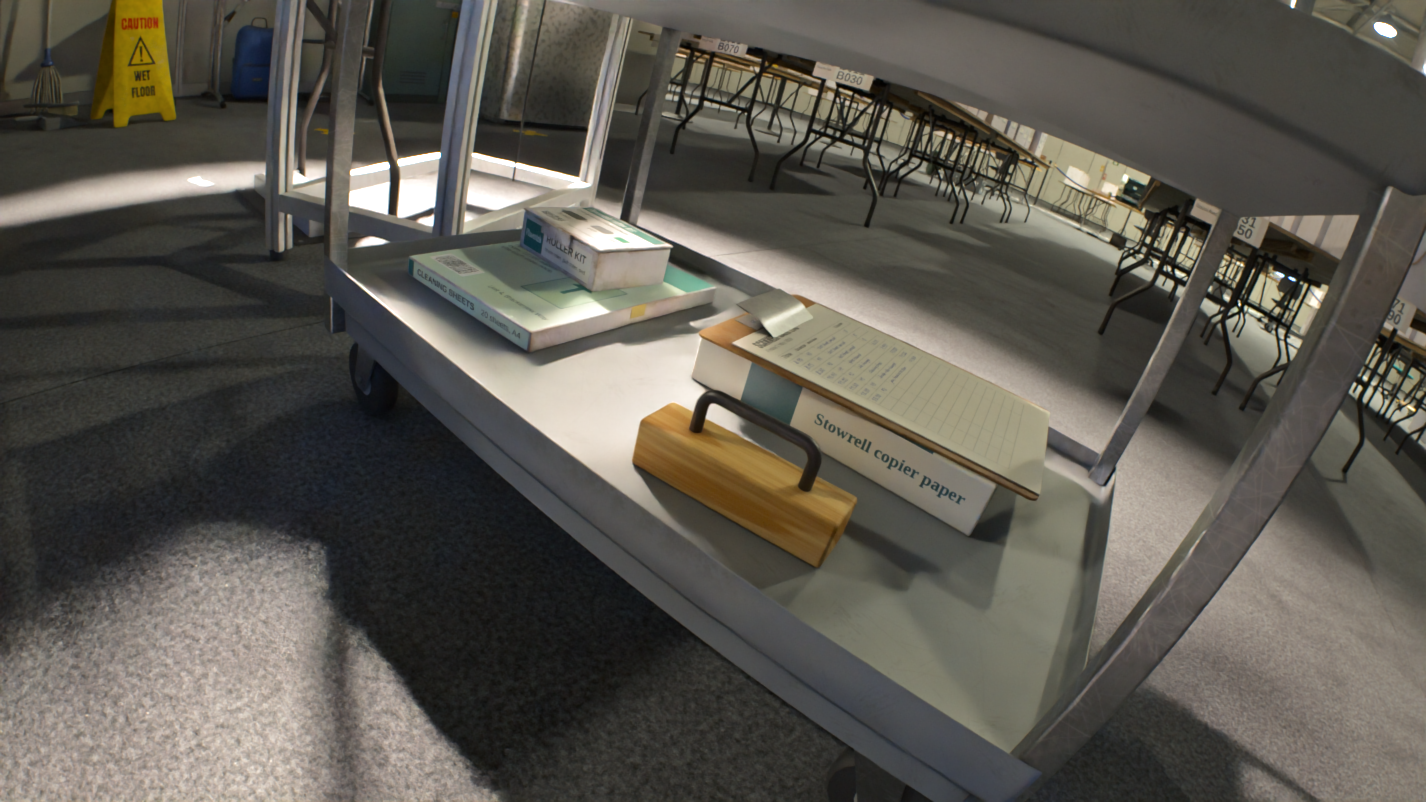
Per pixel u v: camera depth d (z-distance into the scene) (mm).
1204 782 535
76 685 327
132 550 454
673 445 448
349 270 639
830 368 585
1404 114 130
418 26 3048
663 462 457
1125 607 802
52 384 580
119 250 931
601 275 691
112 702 334
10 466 453
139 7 1650
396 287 632
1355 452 1859
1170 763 557
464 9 812
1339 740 610
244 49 2441
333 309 626
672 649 577
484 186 1873
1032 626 420
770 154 4839
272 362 783
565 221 734
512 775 424
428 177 1833
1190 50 171
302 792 352
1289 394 184
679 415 474
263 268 1022
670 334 702
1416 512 1817
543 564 626
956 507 501
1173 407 1811
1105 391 1711
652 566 403
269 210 1011
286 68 888
